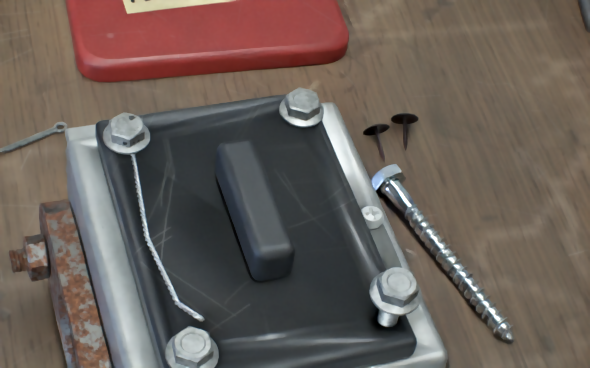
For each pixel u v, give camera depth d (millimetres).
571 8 575
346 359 342
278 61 524
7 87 503
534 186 500
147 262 354
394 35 549
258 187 358
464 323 452
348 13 555
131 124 380
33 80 507
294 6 539
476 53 547
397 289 337
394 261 375
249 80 521
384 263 374
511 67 544
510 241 480
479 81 536
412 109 520
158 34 518
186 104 508
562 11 573
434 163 502
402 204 475
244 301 349
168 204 369
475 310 456
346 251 365
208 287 351
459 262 461
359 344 344
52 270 400
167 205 368
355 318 349
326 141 392
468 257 472
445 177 497
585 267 475
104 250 365
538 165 507
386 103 521
